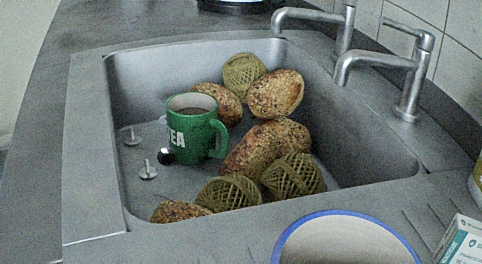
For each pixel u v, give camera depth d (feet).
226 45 2.029
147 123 2.285
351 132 1.692
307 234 0.646
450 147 1.361
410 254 0.575
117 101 2.095
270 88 1.848
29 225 1.041
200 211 1.381
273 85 1.844
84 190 1.118
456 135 1.420
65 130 1.343
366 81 1.701
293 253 0.662
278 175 1.625
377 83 1.701
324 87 1.809
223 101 1.963
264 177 1.689
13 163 1.240
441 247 0.901
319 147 2.037
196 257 0.960
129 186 1.909
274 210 1.071
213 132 1.924
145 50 1.916
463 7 1.046
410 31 1.136
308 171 1.619
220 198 1.510
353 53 1.186
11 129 6.092
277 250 0.571
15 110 5.846
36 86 1.665
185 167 2.008
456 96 1.353
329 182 1.958
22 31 4.787
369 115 1.513
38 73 1.781
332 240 0.677
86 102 1.482
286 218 1.052
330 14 1.612
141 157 2.065
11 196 1.124
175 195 1.867
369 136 1.559
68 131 1.337
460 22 1.117
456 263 0.874
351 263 0.707
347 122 1.701
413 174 1.319
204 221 1.039
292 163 1.639
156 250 0.973
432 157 1.294
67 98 1.519
